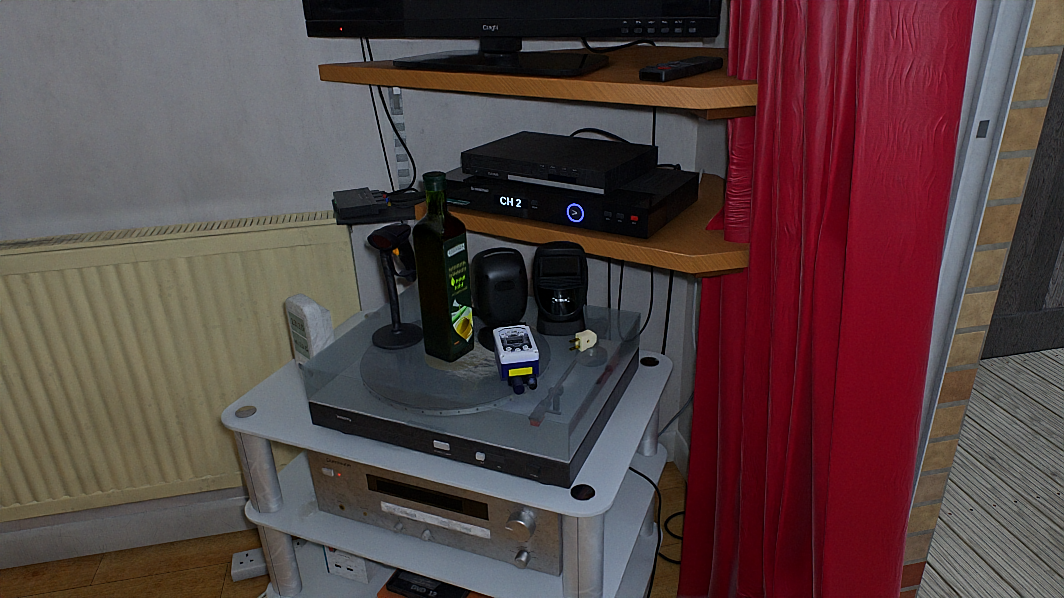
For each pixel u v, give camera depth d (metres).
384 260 1.068
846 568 1.060
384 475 1.132
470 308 1.056
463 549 1.134
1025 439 2.047
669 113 1.609
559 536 1.051
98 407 1.538
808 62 0.902
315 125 1.471
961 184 1.044
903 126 0.833
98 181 1.434
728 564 1.402
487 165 1.314
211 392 1.572
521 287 1.056
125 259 1.419
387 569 1.383
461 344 1.059
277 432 1.130
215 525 1.805
